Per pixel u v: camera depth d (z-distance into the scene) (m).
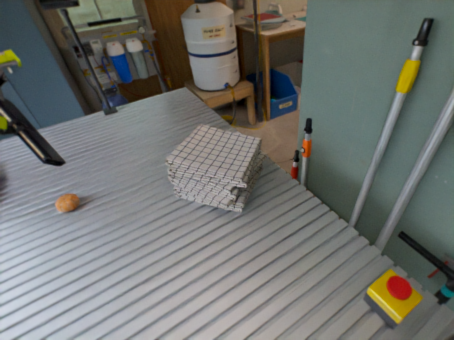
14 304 0.554
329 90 0.928
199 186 0.709
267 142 2.497
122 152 0.975
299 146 1.240
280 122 2.772
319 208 0.707
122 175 0.875
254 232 0.673
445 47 0.570
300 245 0.635
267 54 2.352
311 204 0.720
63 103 1.819
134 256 0.627
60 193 0.824
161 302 0.550
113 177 0.864
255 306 0.521
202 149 0.722
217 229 0.686
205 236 0.673
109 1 3.890
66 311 0.544
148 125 1.122
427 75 0.624
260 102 2.568
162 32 2.347
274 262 0.605
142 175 0.863
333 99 0.927
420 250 0.761
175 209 0.740
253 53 2.935
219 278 0.571
